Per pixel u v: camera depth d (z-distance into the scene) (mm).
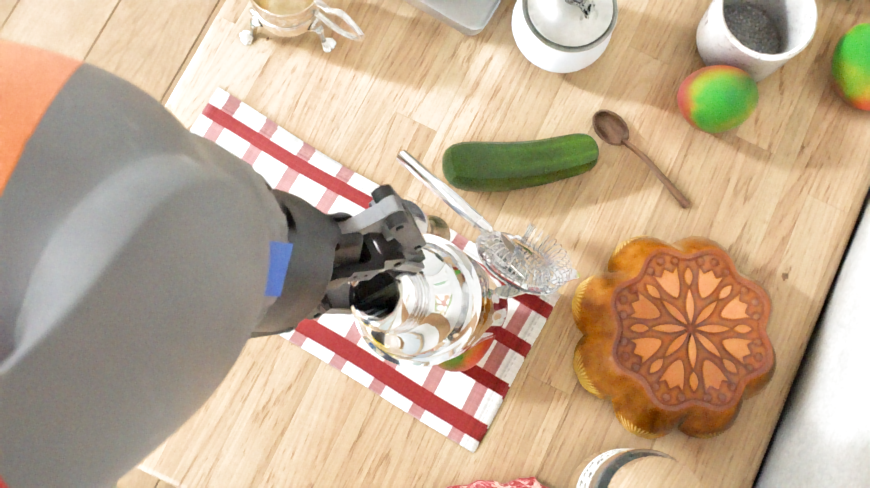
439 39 1005
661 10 1033
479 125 991
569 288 967
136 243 321
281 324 524
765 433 956
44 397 306
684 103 955
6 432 302
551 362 951
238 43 986
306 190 959
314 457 915
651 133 1005
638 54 1021
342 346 934
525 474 929
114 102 357
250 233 367
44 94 341
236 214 358
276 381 925
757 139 1014
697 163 1003
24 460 307
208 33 986
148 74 1831
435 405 931
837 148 1020
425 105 990
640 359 902
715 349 908
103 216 323
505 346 946
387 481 917
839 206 1008
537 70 1008
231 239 354
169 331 333
